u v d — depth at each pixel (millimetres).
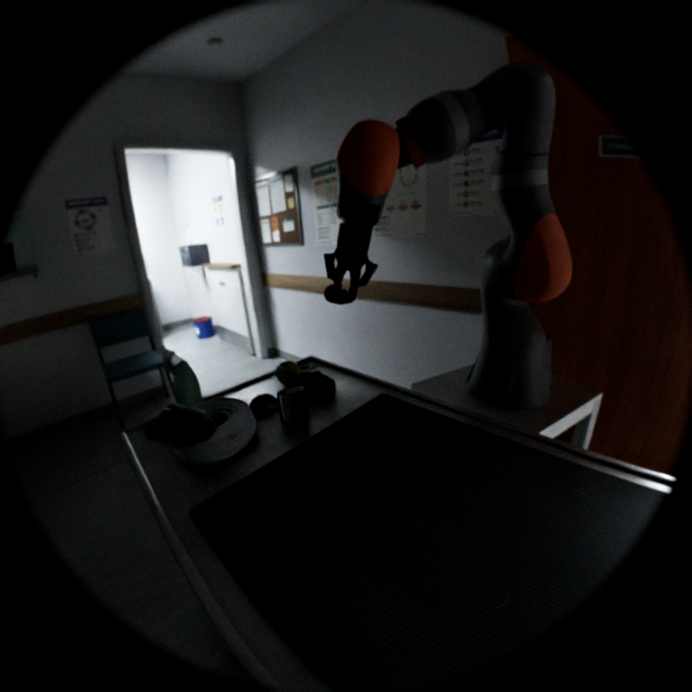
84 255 2110
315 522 438
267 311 3356
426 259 1844
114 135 2047
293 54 2068
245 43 1925
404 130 632
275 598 334
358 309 2367
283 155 2472
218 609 319
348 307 2439
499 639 267
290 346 3228
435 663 255
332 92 1946
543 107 560
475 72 1324
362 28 1632
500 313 823
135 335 2373
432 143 616
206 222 3850
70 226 1999
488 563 355
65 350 2139
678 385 1001
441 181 1636
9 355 1853
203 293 4575
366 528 423
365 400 768
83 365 2248
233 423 606
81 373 2246
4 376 1840
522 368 798
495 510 430
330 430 650
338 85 1895
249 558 386
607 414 1236
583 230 1125
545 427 725
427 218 1762
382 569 363
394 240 1964
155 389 2686
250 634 299
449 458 545
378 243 2060
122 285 2347
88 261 2140
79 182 1970
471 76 1344
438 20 1326
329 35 1805
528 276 707
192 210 4073
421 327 2007
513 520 409
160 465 577
